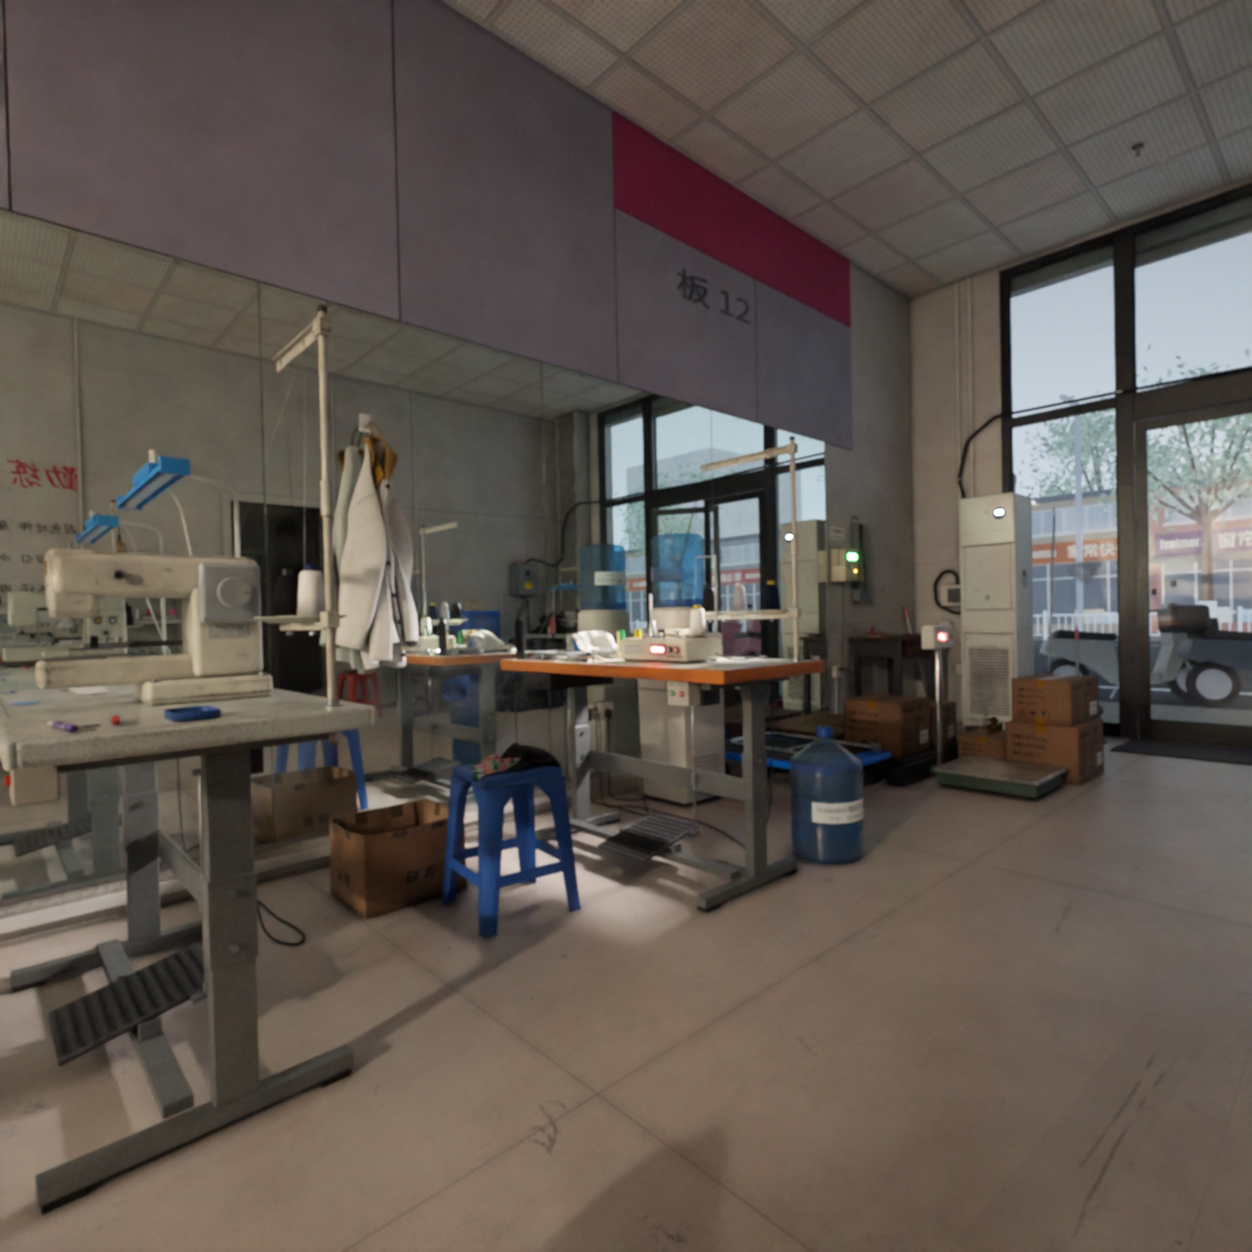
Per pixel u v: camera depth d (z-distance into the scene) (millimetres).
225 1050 1294
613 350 3739
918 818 3164
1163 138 4081
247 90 2544
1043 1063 1434
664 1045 1523
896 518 5895
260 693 1594
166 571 1505
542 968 1872
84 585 1410
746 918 2155
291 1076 1375
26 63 2131
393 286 2914
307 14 2687
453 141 3105
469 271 3155
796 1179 1153
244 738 1216
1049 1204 1094
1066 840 2818
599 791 3653
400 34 2941
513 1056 1496
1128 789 3590
